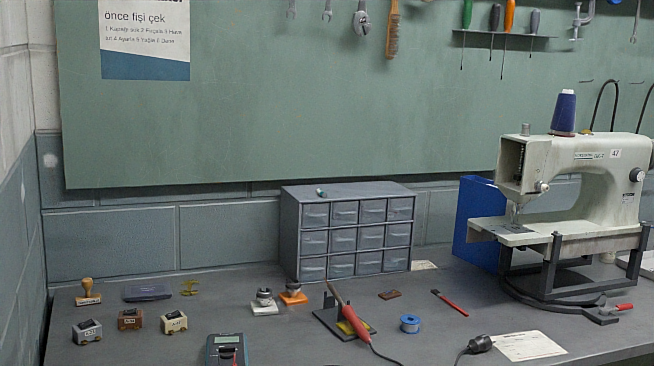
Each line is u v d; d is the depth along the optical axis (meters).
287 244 1.547
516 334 1.293
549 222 1.484
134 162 1.401
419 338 1.255
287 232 1.542
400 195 1.550
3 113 0.902
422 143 1.712
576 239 1.413
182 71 1.390
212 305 1.360
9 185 0.929
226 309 1.344
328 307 1.356
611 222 1.473
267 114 1.502
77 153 1.345
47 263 1.403
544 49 1.800
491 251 1.639
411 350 1.204
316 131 1.568
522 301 1.461
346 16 1.518
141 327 1.234
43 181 1.353
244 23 1.419
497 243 1.616
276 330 1.258
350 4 1.513
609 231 1.445
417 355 1.185
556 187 2.002
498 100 1.781
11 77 1.005
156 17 1.336
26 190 1.134
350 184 1.635
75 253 1.423
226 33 1.408
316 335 1.245
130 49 1.332
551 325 1.348
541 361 1.186
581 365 1.213
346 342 1.223
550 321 1.368
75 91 1.310
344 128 1.599
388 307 1.398
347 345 1.211
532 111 1.844
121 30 1.314
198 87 1.415
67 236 1.405
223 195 1.535
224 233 1.563
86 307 1.317
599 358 1.231
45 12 1.266
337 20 1.511
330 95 1.557
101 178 1.380
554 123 1.396
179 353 1.146
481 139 1.793
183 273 1.550
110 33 1.307
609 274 1.687
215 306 1.356
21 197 1.057
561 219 1.517
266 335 1.234
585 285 1.476
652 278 1.653
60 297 1.360
